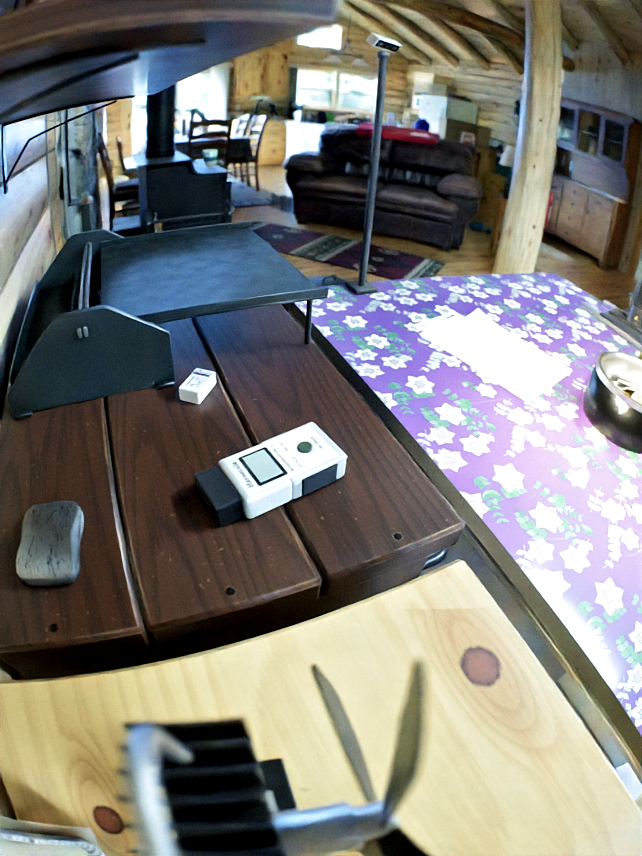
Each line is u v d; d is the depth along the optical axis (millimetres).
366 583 392
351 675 263
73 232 1545
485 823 157
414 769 65
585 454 655
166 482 420
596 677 357
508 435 687
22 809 128
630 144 3291
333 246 3596
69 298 686
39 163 987
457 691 249
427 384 788
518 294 1186
